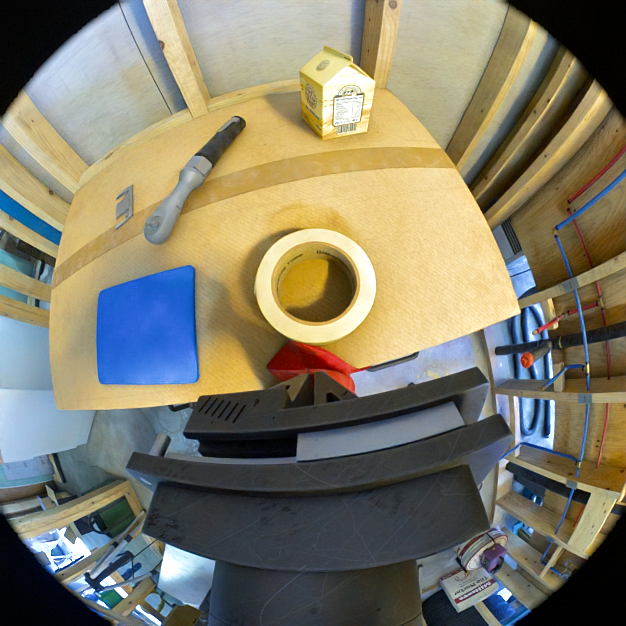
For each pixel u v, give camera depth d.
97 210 0.301
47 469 0.794
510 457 0.792
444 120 0.526
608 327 0.296
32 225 0.308
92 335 0.254
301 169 0.288
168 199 0.247
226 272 0.263
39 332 0.768
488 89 0.309
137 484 0.944
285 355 0.241
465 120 0.493
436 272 0.257
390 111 0.319
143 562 0.754
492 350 1.016
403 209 0.274
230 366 0.244
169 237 0.276
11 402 0.313
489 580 0.407
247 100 0.349
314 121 0.283
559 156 0.312
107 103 0.218
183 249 0.271
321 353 0.228
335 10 0.164
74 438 0.842
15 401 0.345
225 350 0.247
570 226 0.441
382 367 0.401
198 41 0.187
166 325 0.248
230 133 0.281
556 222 0.510
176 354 0.242
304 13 0.172
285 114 0.319
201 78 0.282
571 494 0.274
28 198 0.217
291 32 0.227
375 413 0.053
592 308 0.407
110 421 1.023
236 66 0.296
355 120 0.273
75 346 0.252
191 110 0.324
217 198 0.283
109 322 0.251
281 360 0.240
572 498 0.265
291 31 0.224
